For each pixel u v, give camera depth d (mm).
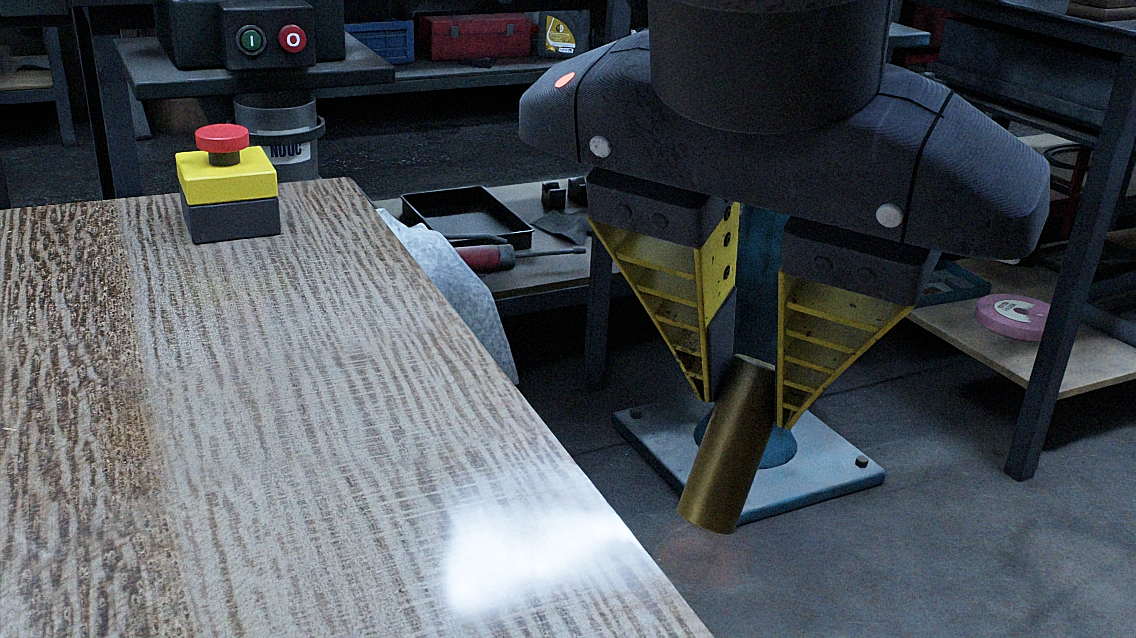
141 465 550
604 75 243
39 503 517
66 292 728
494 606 467
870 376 2332
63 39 3800
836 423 2146
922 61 2391
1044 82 1862
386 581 478
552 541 509
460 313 2052
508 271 2171
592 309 2117
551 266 2205
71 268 764
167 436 575
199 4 1175
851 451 1996
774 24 198
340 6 1246
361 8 1721
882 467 2010
